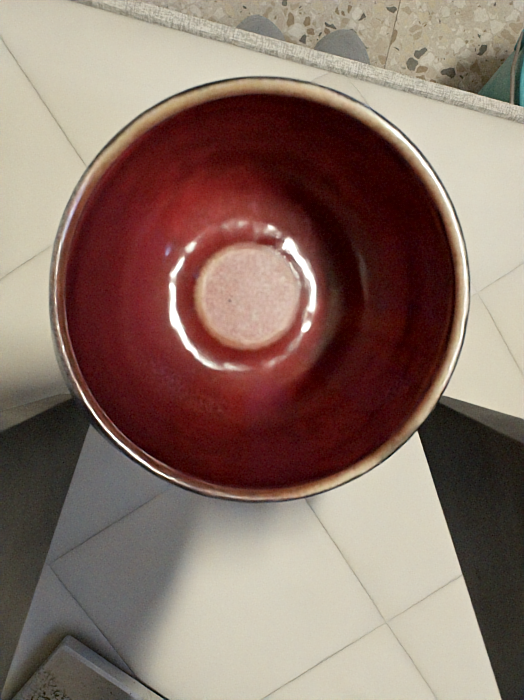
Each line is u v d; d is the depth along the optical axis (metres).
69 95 0.185
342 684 0.228
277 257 0.148
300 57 0.198
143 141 0.087
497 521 0.080
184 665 0.222
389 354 0.131
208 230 0.146
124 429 0.103
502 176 0.200
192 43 0.192
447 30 0.730
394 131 0.080
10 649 0.082
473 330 0.208
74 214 0.080
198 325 0.151
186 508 0.212
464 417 0.093
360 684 0.229
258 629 0.222
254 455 0.126
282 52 0.197
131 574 0.214
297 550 0.217
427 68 0.736
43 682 0.208
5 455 0.080
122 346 0.136
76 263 0.098
